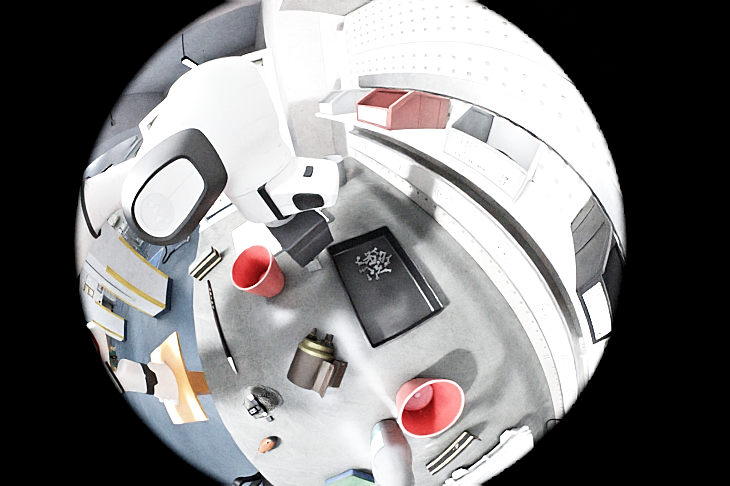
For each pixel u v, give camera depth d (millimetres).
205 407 449
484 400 138
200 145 60
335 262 378
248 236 450
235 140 80
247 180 113
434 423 111
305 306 322
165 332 825
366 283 342
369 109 214
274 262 295
